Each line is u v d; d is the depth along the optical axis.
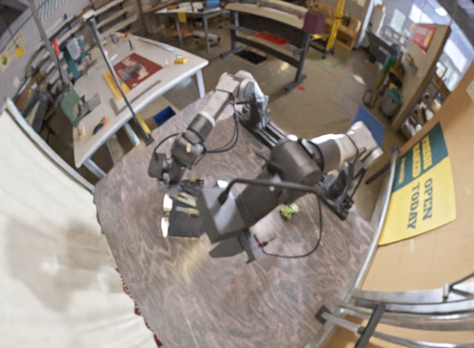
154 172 0.432
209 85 2.324
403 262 0.460
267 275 0.567
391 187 0.931
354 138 0.267
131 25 3.521
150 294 0.525
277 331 0.463
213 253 0.299
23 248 0.136
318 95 2.235
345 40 3.553
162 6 3.422
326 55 3.035
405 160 0.889
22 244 0.137
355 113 2.095
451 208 0.254
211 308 0.513
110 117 0.881
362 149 0.261
